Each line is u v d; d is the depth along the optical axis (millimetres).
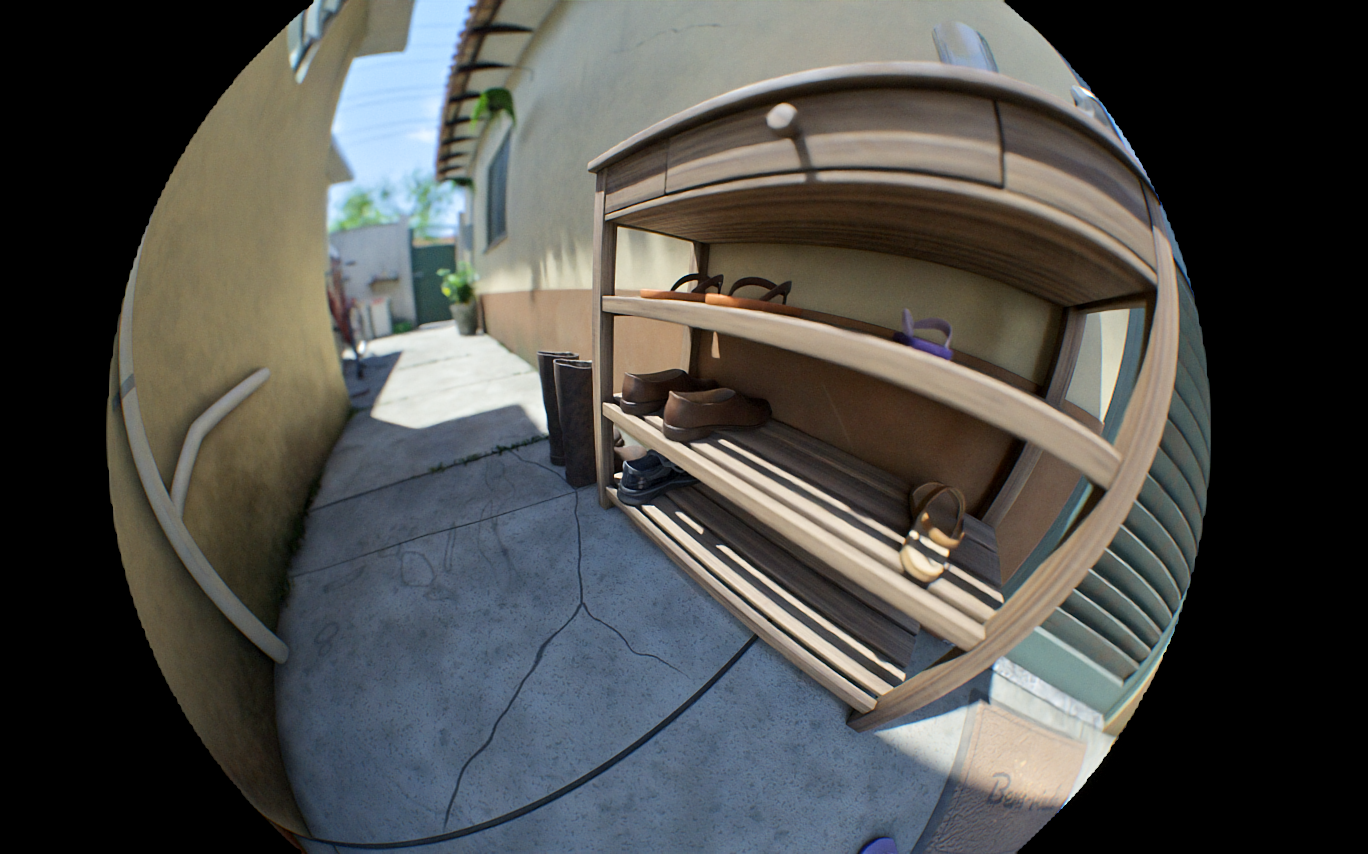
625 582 561
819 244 418
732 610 449
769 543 570
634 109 627
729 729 309
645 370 943
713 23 311
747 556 543
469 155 2839
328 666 231
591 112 773
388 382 1600
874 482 394
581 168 927
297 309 576
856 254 399
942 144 94
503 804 168
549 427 851
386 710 226
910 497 349
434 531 603
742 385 669
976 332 285
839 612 413
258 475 326
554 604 496
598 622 474
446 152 2550
